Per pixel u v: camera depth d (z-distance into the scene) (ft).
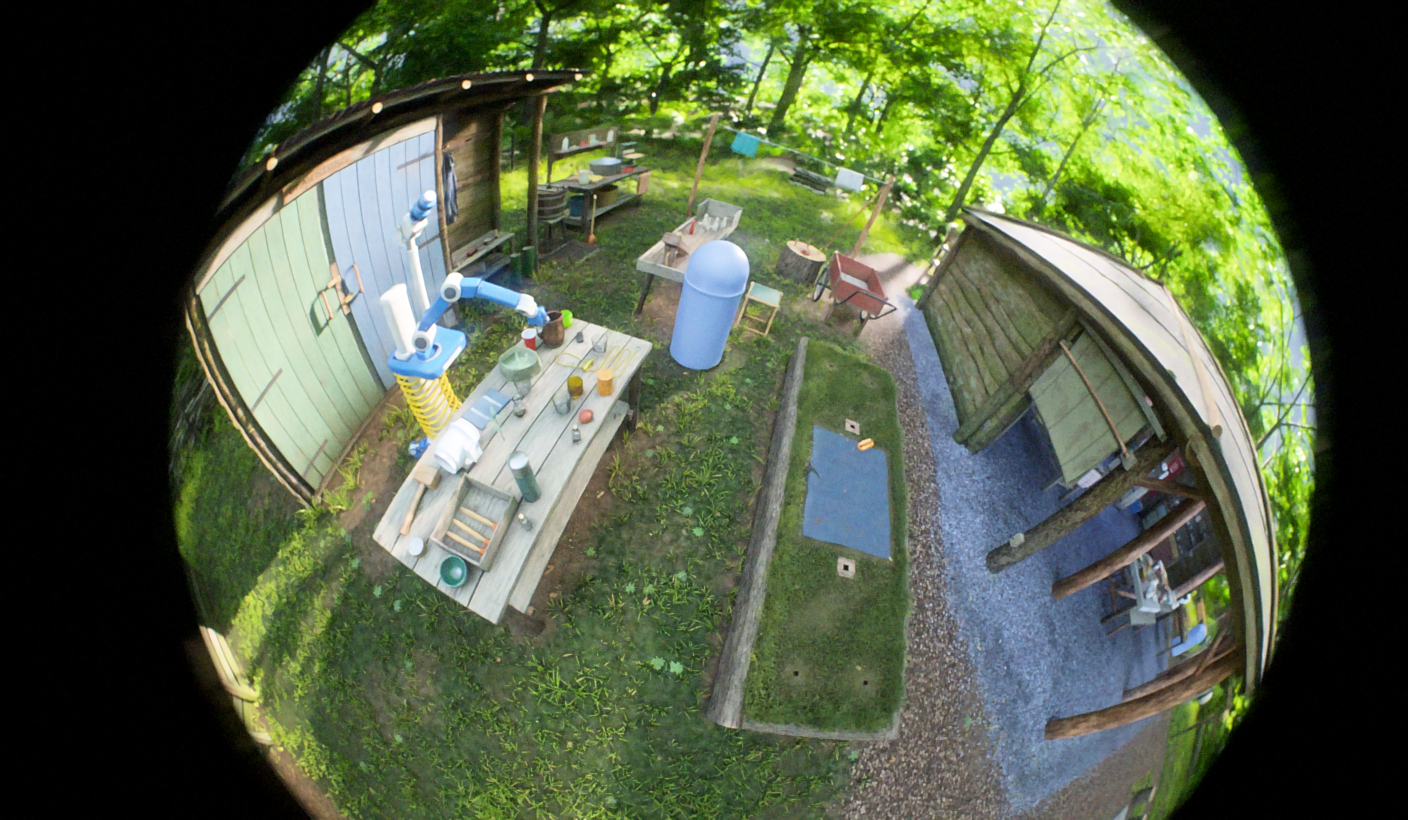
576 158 22.316
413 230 2.818
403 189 3.832
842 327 13.768
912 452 10.436
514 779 3.137
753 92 47.970
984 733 5.378
